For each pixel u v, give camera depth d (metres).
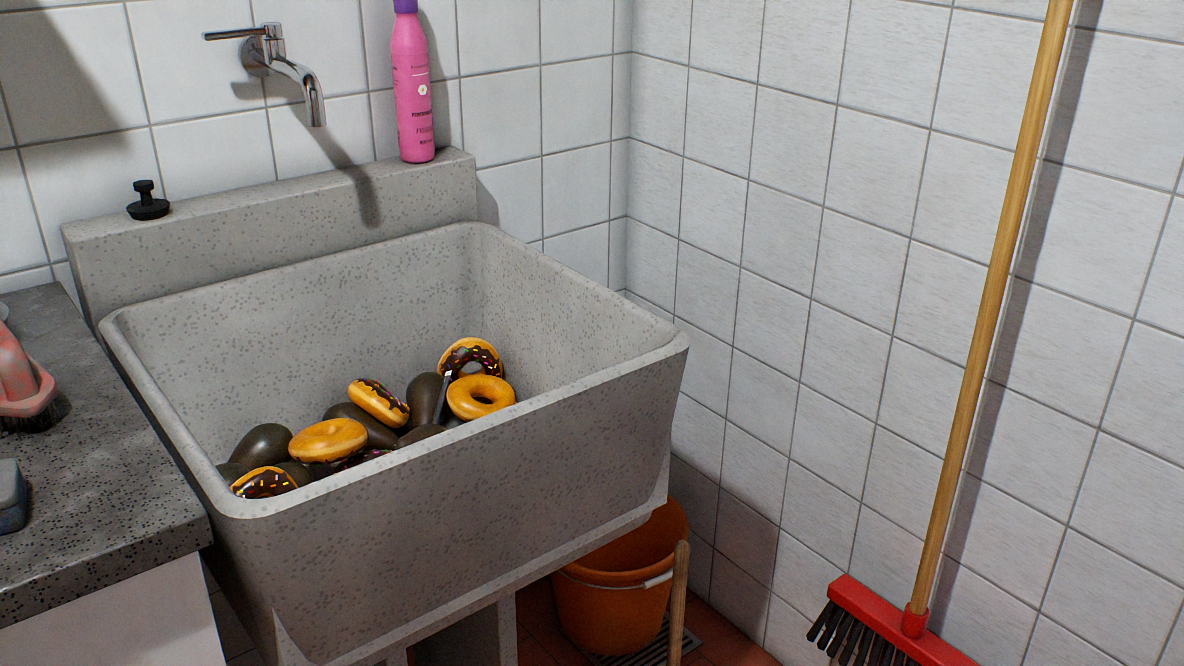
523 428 0.964
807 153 1.353
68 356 0.985
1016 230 1.043
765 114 1.395
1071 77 1.026
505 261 1.367
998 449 1.239
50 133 1.093
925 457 1.340
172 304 1.170
